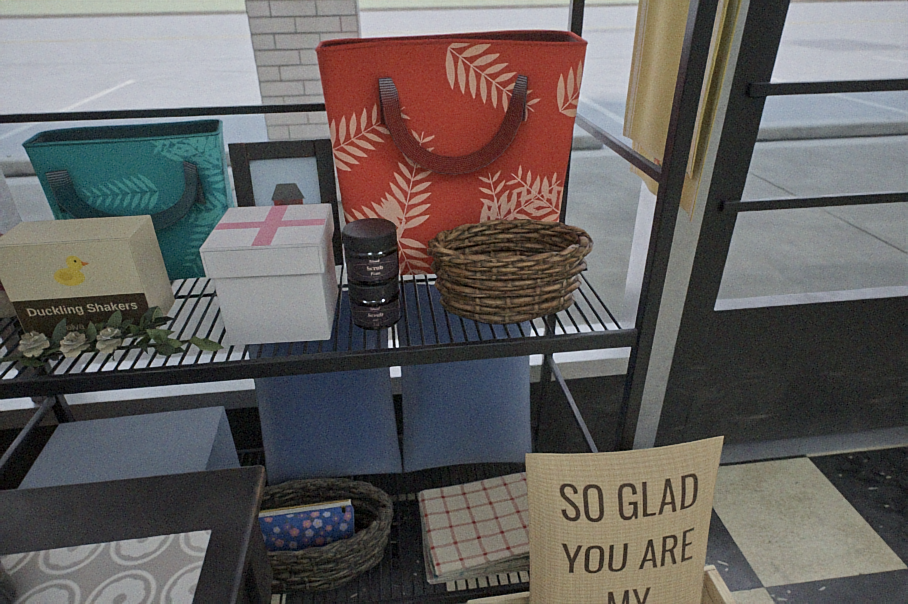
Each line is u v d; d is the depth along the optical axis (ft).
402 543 3.927
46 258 1.966
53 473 2.769
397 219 2.411
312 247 1.891
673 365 4.156
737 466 4.501
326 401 3.021
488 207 2.425
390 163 2.316
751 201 3.528
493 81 2.153
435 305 3.031
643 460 2.302
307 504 2.984
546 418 3.756
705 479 2.321
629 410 2.280
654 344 3.900
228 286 1.948
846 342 4.262
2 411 3.464
